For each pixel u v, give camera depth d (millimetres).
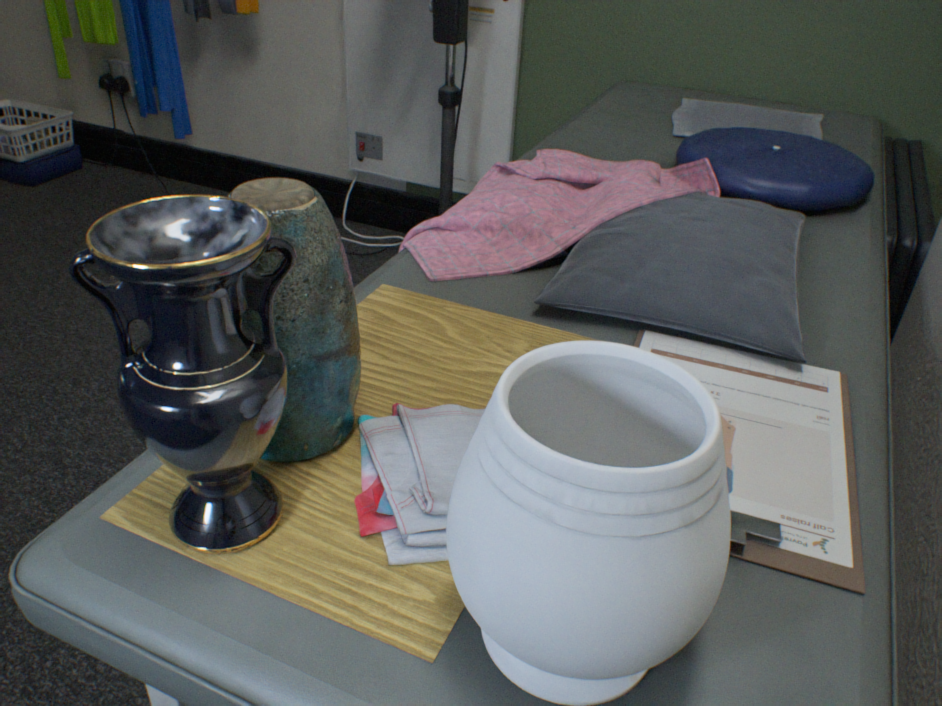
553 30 2050
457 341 863
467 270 1005
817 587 588
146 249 515
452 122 1940
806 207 1210
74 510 629
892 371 1243
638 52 1987
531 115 2187
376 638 533
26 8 2788
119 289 498
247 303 526
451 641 534
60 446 1578
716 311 868
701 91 1882
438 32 1819
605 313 899
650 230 985
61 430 1620
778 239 1016
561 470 396
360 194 2526
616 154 1445
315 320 607
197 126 2715
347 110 2372
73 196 2679
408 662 519
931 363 1002
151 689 756
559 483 398
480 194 1215
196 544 585
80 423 1642
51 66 2872
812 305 973
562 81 2104
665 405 501
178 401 501
